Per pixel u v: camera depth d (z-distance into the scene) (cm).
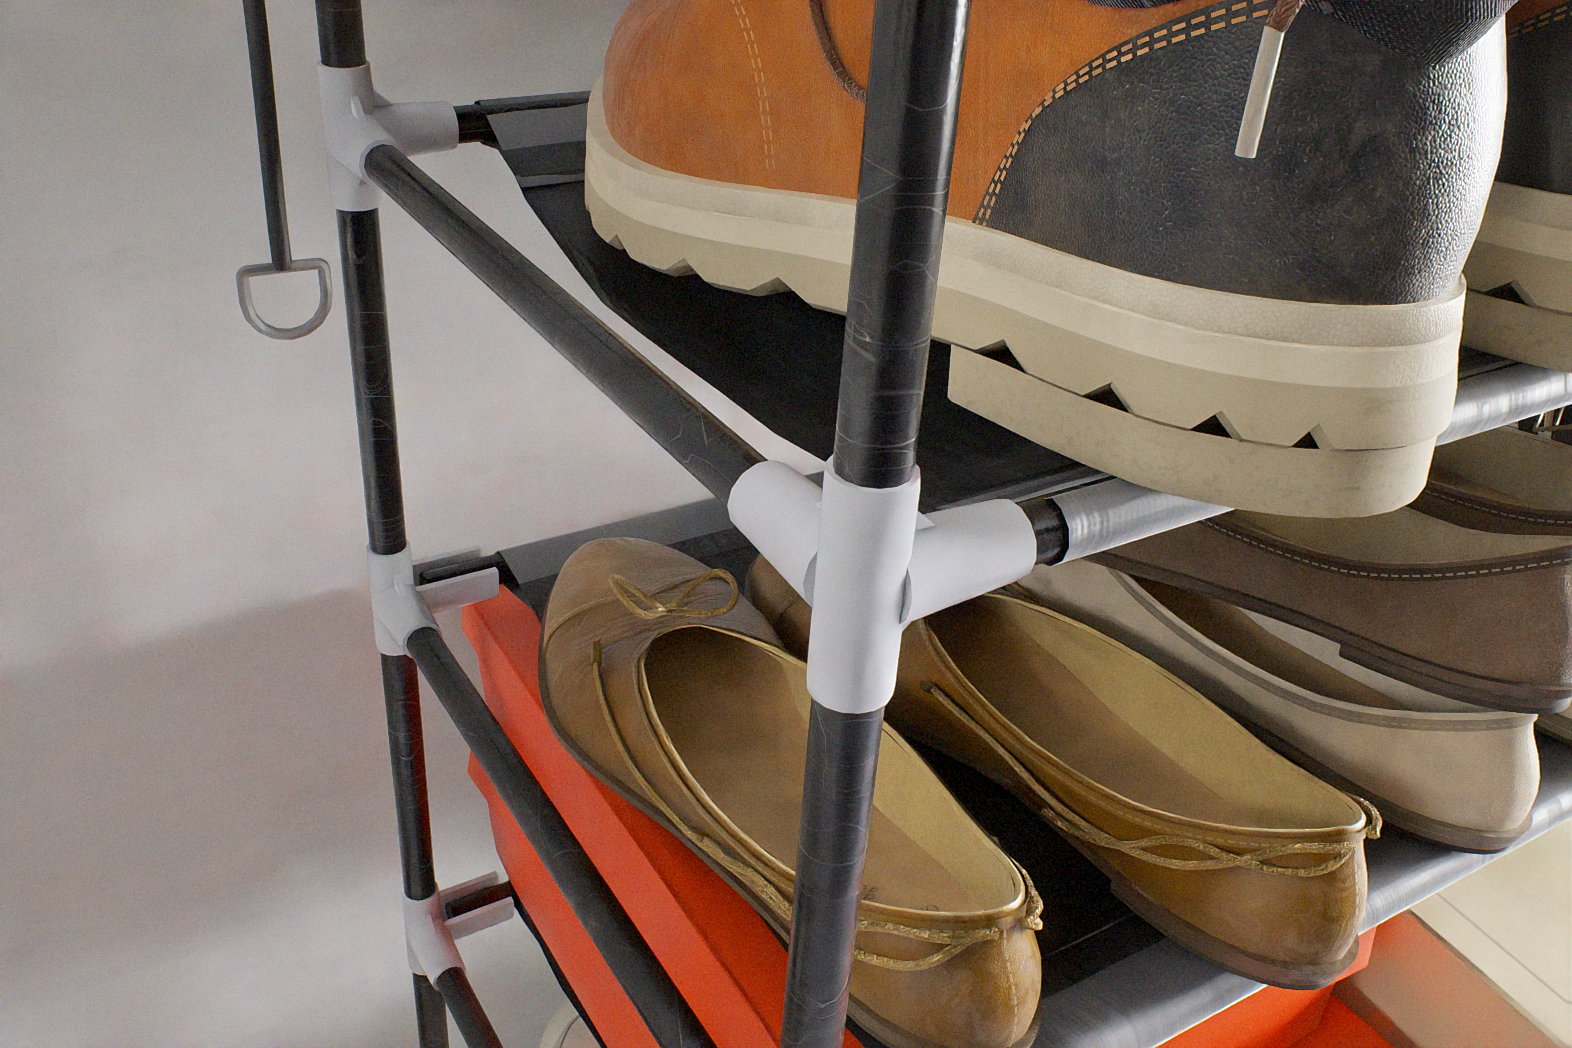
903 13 18.1
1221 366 23.3
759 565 51.9
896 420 21.0
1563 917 48.0
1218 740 42.2
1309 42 20.9
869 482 21.5
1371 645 41.3
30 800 53.7
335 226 49.7
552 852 39.8
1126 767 43.3
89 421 48.3
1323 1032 47.9
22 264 44.9
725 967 41.2
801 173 31.0
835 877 25.6
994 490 28.9
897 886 38.1
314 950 64.7
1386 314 22.5
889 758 40.7
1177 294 23.4
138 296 47.2
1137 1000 36.3
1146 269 23.7
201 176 46.5
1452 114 21.3
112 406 48.5
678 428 26.6
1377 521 46.4
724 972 41.0
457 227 35.0
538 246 54.1
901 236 19.5
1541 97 29.2
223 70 45.4
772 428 33.2
